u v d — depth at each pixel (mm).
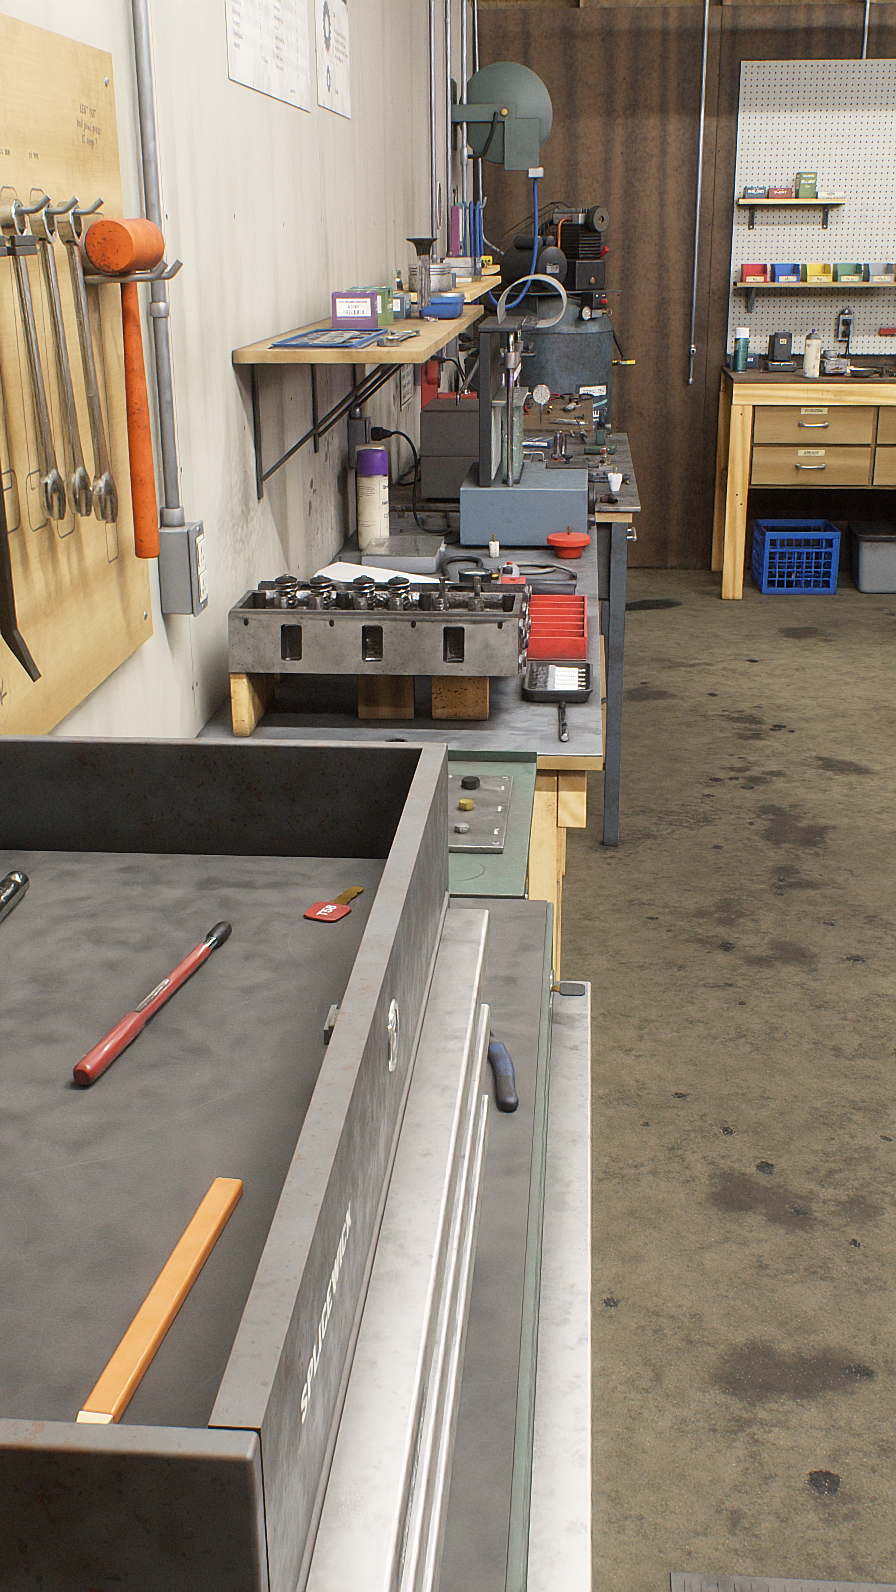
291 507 2824
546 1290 1037
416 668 2085
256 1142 679
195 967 829
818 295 7108
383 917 722
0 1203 637
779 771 4769
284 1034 770
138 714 1868
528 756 1858
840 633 6383
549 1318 1010
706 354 7265
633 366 7295
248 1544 414
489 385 3279
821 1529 1993
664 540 7550
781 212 7005
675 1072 3073
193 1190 645
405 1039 757
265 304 2559
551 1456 897
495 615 2074
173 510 1930
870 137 6877
